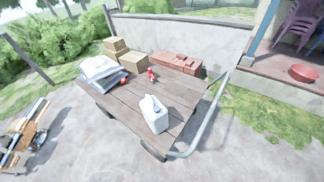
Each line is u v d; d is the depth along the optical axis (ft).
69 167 4.141
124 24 9.301
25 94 7.873
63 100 6.990
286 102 5.506
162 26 7.259
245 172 3.650
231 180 3.537
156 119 1.979
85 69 3.393
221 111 5.547
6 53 9.067
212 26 5.487
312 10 5.755
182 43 7.202
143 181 3.733
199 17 5.822
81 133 5.209
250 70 5.671
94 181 3.787
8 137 3.676
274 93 5.644
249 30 4.654
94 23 14.513
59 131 5.348
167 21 6.807
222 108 5.671
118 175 3.901
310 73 4.790
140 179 3.780
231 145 4.351
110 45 4.265
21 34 9.221
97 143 4.814
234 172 3.691
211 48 6.261
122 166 4.111
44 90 7.961
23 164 4.211
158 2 21.104
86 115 5.979
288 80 4.871
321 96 4.303
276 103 5.596
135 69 4.121
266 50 7.131
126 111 3.009
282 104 5.514
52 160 4.343
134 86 3.734
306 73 4.948
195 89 3.420
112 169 4.052
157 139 2.402
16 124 4.066
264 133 4.548
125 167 4.081
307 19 5.347
